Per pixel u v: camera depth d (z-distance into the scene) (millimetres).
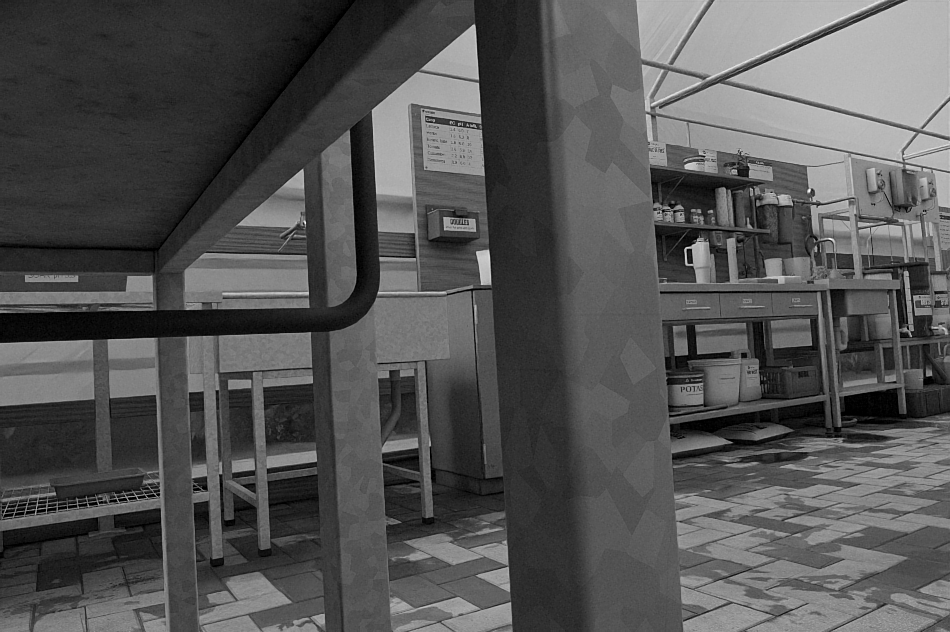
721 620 1387
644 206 159
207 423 2001
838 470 2812
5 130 358
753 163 4519
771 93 4131
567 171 147
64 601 1732
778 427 3771
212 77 311
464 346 2832
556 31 149
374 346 525
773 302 3652
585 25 153
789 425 4320
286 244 2770
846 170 4631
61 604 1710
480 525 2287
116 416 2516
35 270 673
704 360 3806
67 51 276
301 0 249
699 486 2684
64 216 559
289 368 2134
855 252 4593
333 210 516
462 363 2849
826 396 3844
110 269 708
